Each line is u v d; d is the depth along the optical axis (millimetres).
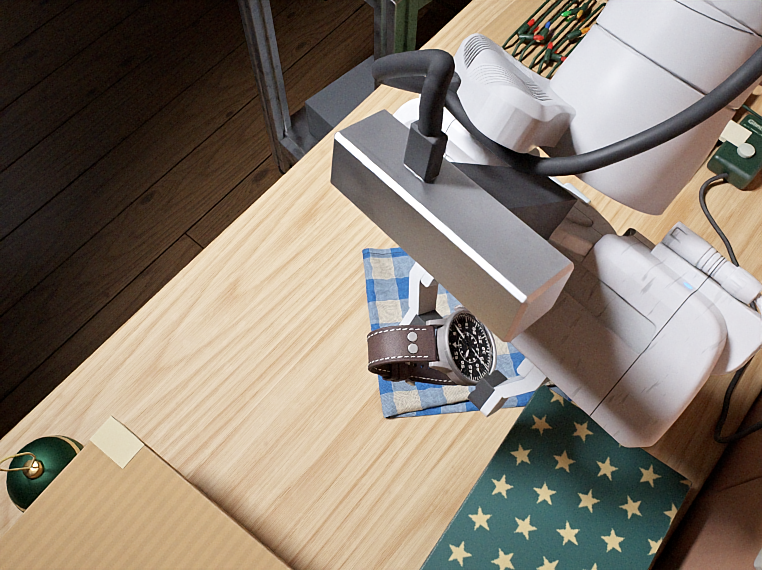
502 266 209
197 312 616
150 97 1693
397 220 232
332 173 249
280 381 589
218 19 1807
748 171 657
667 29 256
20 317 1439
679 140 270
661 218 661
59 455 505
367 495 548
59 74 1724
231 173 1597
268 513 542
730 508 480
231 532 427
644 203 286
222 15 1813
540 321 322
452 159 340
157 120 1663
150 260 1499
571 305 312
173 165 1606
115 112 1673
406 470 557
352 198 247
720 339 279
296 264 637
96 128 1652
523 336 328
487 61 280
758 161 662
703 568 450
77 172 1597
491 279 209
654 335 292
